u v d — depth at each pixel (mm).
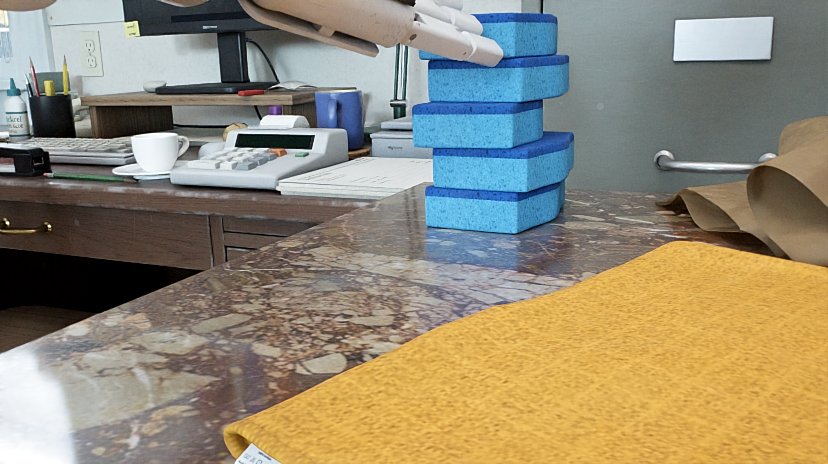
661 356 251
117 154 1222
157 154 1078
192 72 1845
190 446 233
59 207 1118
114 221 1078
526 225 486
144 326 337
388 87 1640
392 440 207
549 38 495
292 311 351
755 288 315
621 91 802
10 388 277
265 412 224
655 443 203
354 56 1657
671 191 804
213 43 1801
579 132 830
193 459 225
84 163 1244
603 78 807
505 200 476
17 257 1546
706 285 324
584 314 295
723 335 265
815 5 712
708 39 754
